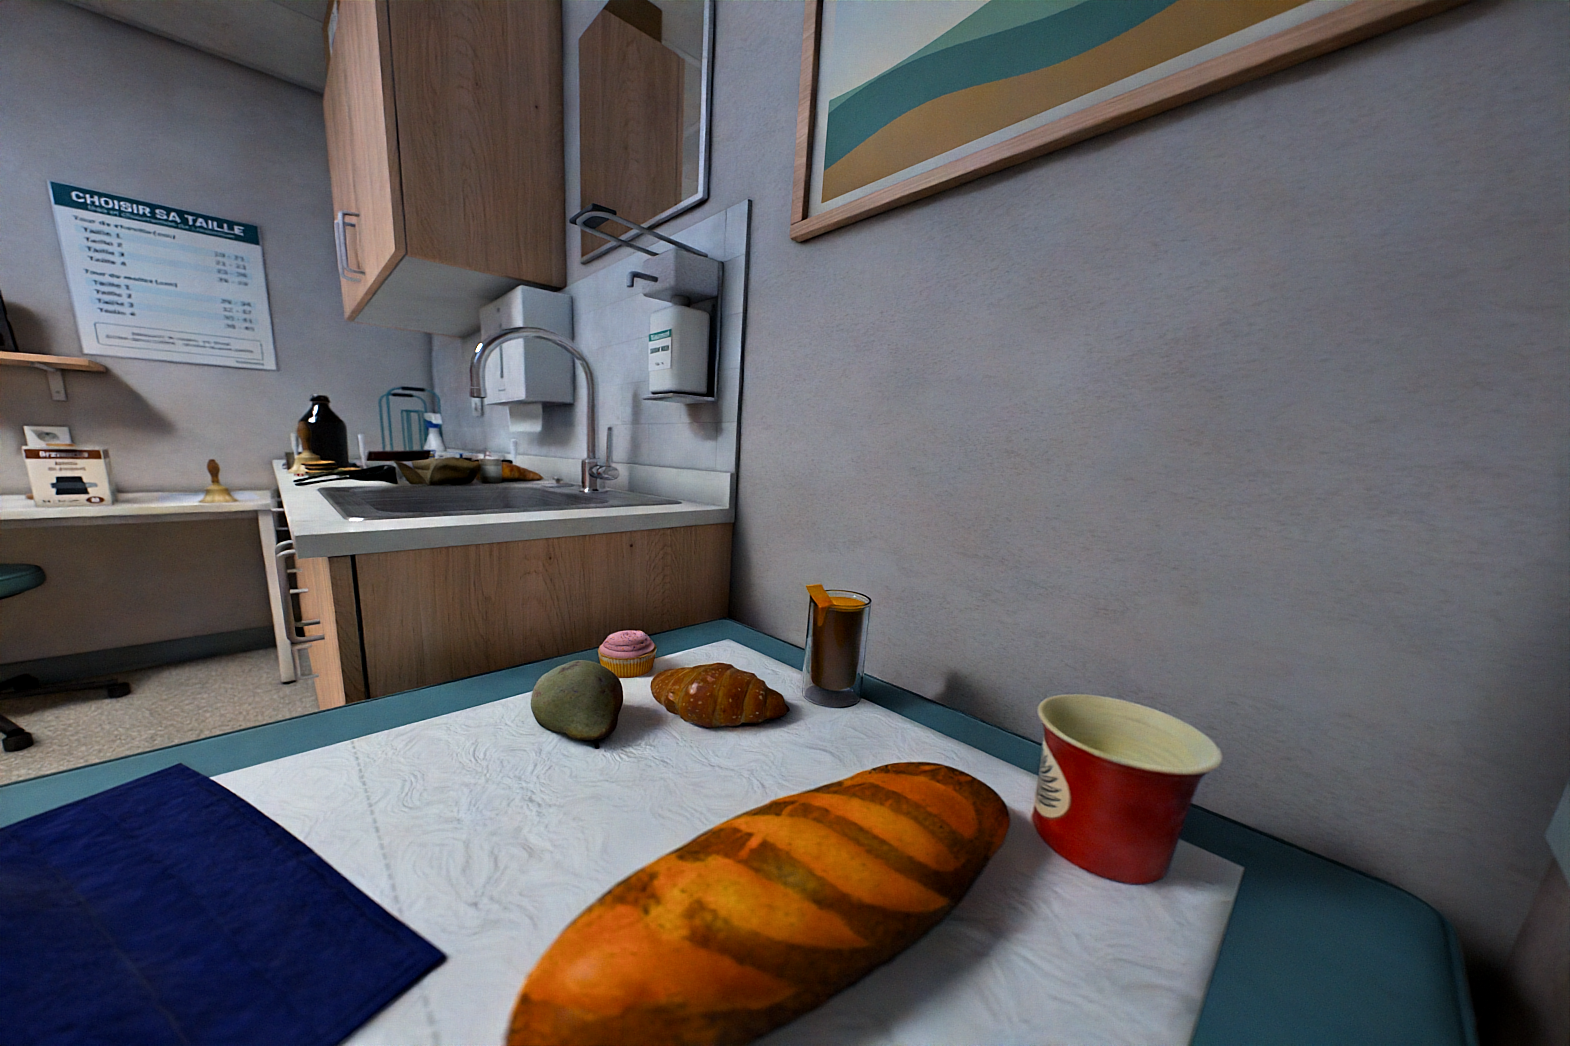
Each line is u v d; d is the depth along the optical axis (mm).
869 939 235
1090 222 445
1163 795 291
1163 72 394
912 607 610
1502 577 312
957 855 280
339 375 1957
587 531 671
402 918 273
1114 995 245
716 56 756
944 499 568
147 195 1586
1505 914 324
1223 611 407
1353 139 337
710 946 214
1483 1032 327
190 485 1765
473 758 412
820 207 636
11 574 1338
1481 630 320
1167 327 415
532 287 1177
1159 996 245
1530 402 300
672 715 487
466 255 1046
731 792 381
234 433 1808
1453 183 311
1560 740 304
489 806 358
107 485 1381
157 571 1755
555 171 1119
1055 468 484
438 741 433
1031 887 305
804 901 235
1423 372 326
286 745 422
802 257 677
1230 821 372
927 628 599
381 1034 220
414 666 576
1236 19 363
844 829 276
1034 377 490
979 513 541
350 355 1966
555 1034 188
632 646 558
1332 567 363
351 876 298
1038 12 449
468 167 1020
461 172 1014
